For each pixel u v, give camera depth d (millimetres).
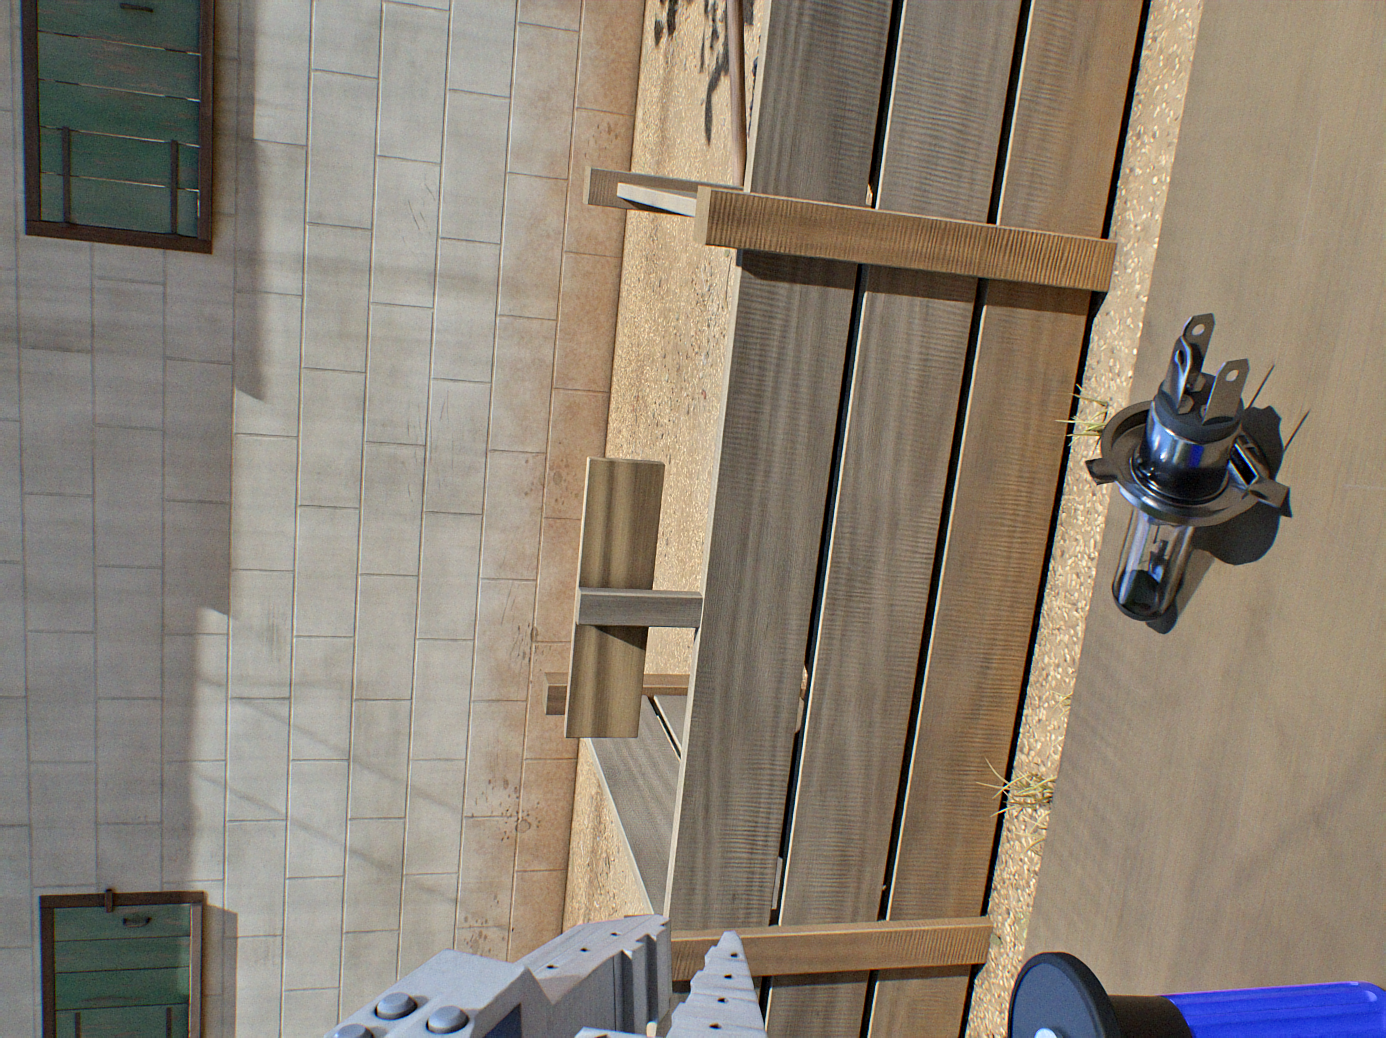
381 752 4733
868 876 1727
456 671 4729
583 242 4443
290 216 4167
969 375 1583
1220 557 334
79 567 4276
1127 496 316
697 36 3598
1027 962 265
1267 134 323
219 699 4519
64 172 3953
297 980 4883
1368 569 285
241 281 4179
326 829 4754
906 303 1524
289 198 4152
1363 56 293
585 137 4352
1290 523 309
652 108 4129
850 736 1661
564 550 4719
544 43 4238
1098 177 1548
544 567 4715
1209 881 333
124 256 4066
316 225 4195
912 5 1432
